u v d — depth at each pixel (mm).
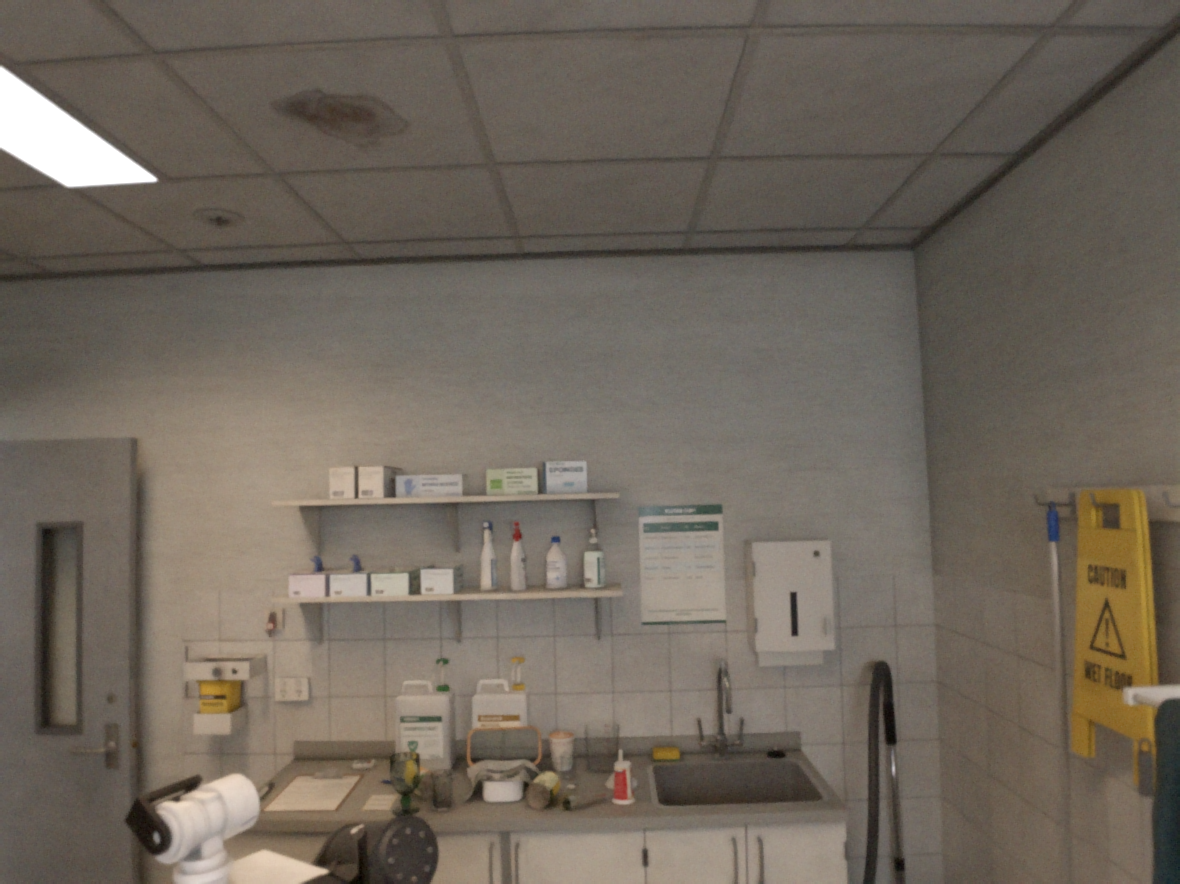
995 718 2347
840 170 2209
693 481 2846
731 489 2842
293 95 1713
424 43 1530
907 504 2830
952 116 1885
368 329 2904
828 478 2841
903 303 2889
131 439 2674
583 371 2882
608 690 2790
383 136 1929
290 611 2825
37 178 2074
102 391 2898
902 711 2772
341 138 1930
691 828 2227
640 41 1553
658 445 2858
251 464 2869
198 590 2835
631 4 1431
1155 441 1621
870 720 2429
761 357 2879
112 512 2652
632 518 2838
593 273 2911
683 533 2827
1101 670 1662
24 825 2569
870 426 2854
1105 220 1763
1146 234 1625
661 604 2808
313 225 2537
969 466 2501
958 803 2605
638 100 1791
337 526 2848
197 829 835
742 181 2278
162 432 2883
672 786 2634
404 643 2812
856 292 2894
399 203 2377
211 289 2924
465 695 2797
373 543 2841
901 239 2827
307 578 2596
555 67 1642
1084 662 1725
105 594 2629
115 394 2896
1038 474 2090
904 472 2839
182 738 2792
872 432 2852
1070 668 1949
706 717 2779
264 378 2894
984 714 2418
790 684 2784
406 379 2888
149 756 2788
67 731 2591
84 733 2592
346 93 1715
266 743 2789
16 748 2590
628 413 2868
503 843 2227
